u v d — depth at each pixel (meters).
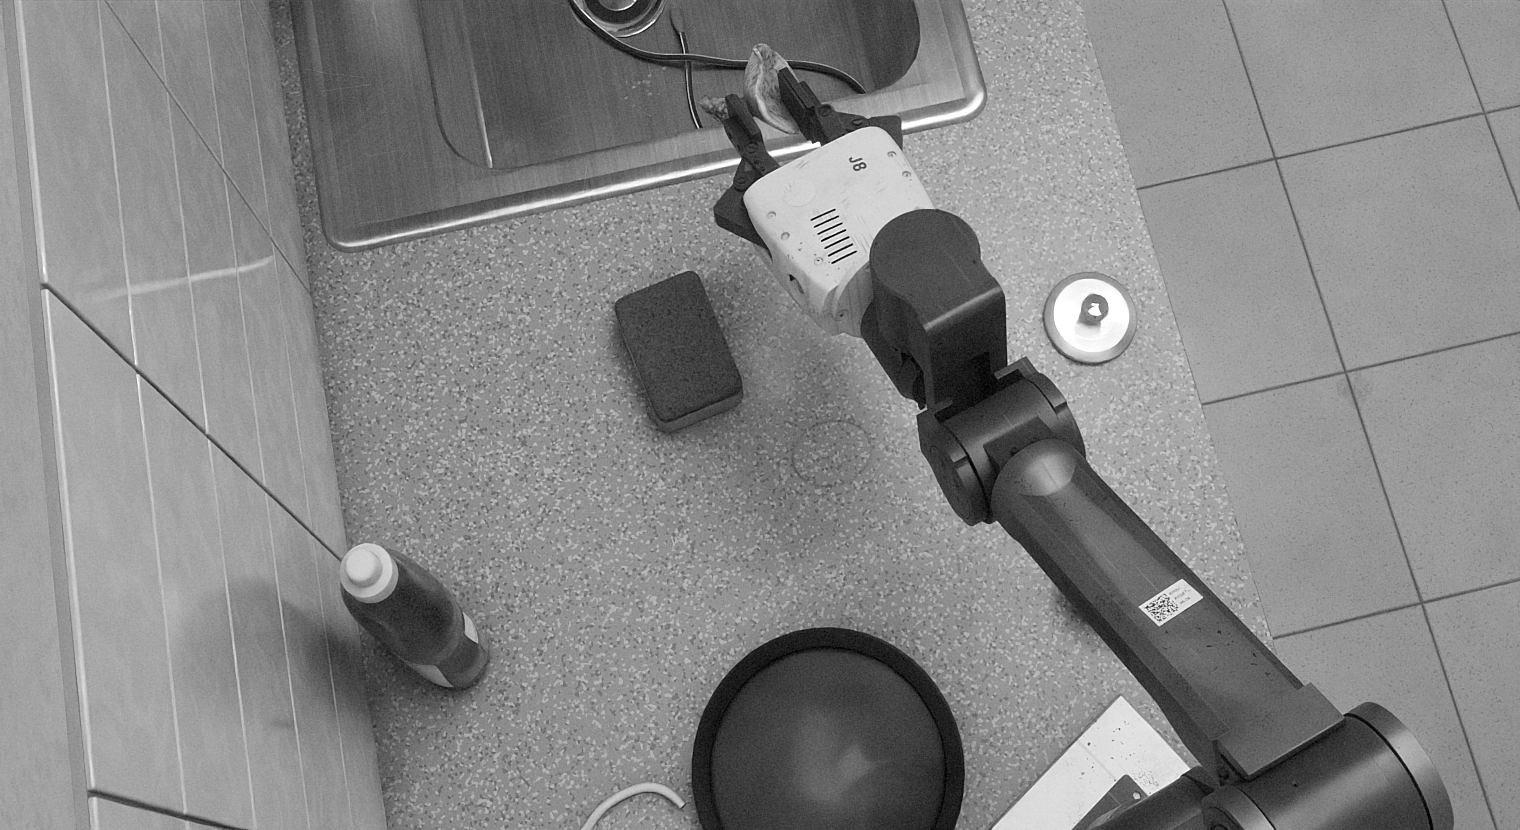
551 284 1.218
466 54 1.460
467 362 1.200
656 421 1.184
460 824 1.107
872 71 1.452
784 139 1.248
